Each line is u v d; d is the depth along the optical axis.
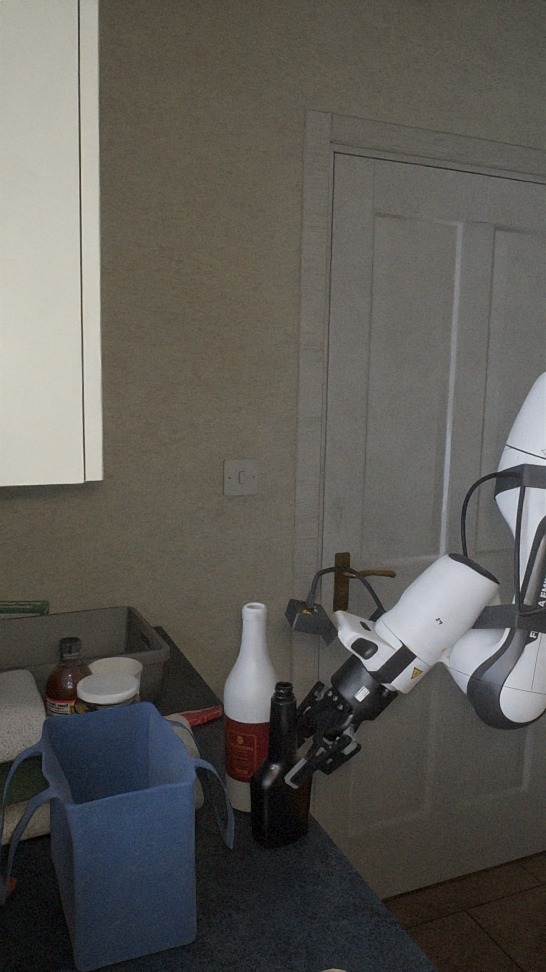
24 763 0.971
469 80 1.878
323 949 0.798
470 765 2.242
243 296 1.739
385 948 0.801
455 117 1.879
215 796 1.083
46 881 0.893
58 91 0.696
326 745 0.941
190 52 1.607
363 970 0.770
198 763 0.826
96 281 0.738
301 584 1.897
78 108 0.705
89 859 0.736
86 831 0.732
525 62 1.934
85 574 1.697
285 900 0.872
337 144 1.769
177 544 1.770
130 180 1.601
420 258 1.907
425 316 1.939
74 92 0.701
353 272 1.837
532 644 0.859
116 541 1.713
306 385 1.818
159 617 1.781
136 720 0.955
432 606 0.915
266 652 1.033
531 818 2.371
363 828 2.124
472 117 1.898
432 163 1.874
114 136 1.575
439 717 2.159
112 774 0.958
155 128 1.604
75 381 0.743
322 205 1.762
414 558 2.049
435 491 2.038
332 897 0.879
